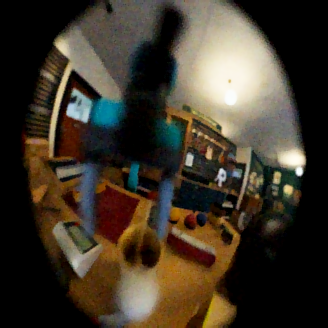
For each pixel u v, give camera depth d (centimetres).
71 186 22.2
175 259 17.9
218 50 55.0
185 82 151.0
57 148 63.9
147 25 49.5
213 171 204.9
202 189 156.6
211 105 180.8
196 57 85.4
